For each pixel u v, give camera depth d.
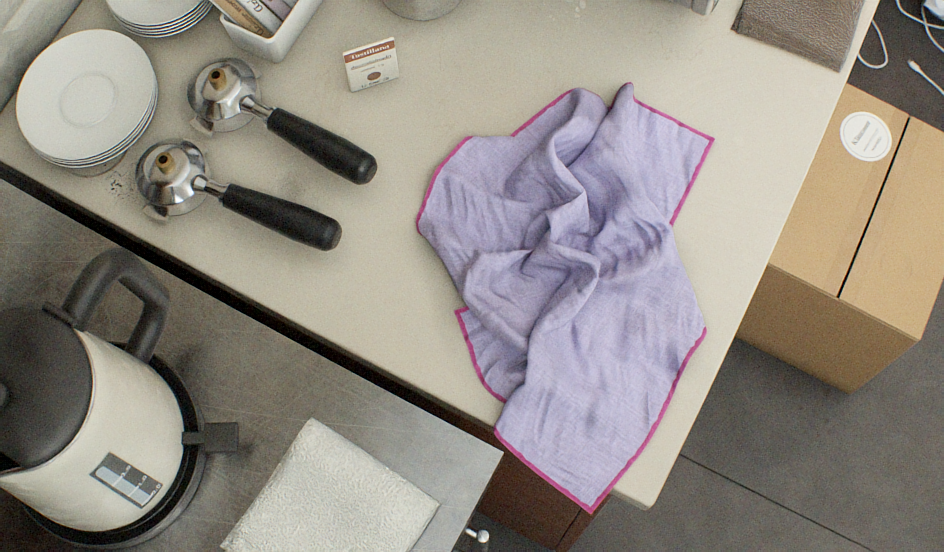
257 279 1.021
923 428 1.844
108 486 0.810
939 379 1.871
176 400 0.924
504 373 0.972
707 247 1.024
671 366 0.980
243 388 0.962
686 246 1.025
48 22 1.096
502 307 0.986
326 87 1.084
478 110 1.073
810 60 1.088
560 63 1.089
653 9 1.109
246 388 0.962
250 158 1.061
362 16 1.110
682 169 1.049
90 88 1.064
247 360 0.970
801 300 1.640
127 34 1.110
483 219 1.024
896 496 1.807
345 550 0.906
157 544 0.918
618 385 0.973
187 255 1.030
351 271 1.022
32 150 1.069
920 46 2.091
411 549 0.915
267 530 0.915
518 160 1.045
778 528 1.795
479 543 1.017
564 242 1.017
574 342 0.988
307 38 1.103
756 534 1.793
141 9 1.081
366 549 0.903
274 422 0.952
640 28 1.101
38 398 0.731
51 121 1.049
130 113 1.043
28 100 1.050
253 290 1.017
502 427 0.965
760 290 1.685
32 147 1.042
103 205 1.048
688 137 1.059
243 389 0.962
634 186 0.980
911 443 1.836
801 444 1.840
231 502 0.930
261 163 1.059
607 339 0.994
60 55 1.067
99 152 1.024
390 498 0.910
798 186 1.043
